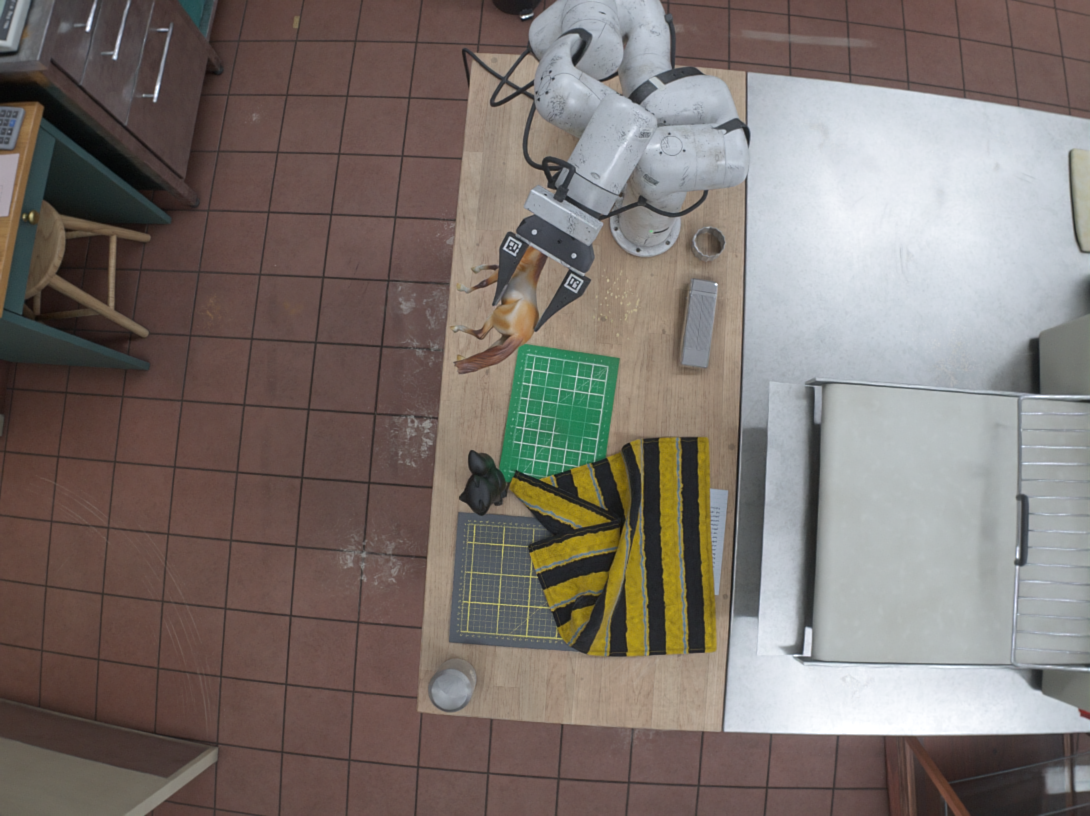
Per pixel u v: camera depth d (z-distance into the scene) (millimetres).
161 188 2179
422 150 2340
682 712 1276
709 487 1315
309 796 2120
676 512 1310
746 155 1072
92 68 1658
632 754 2129
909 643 1154
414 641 2171
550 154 1391
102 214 2243
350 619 2179
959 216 1373
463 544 1309
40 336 1775
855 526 1176
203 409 2252
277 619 2180
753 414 1334
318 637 2173
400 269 2296
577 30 984
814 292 1358
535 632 1291
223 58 2386
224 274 2300
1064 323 1253
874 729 1269
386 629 2175
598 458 1324
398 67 2374
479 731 2140
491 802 2116
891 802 2085
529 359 1344
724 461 1325
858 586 1166
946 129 1394
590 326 1354
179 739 2140
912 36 2379
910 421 1195
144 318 2287
